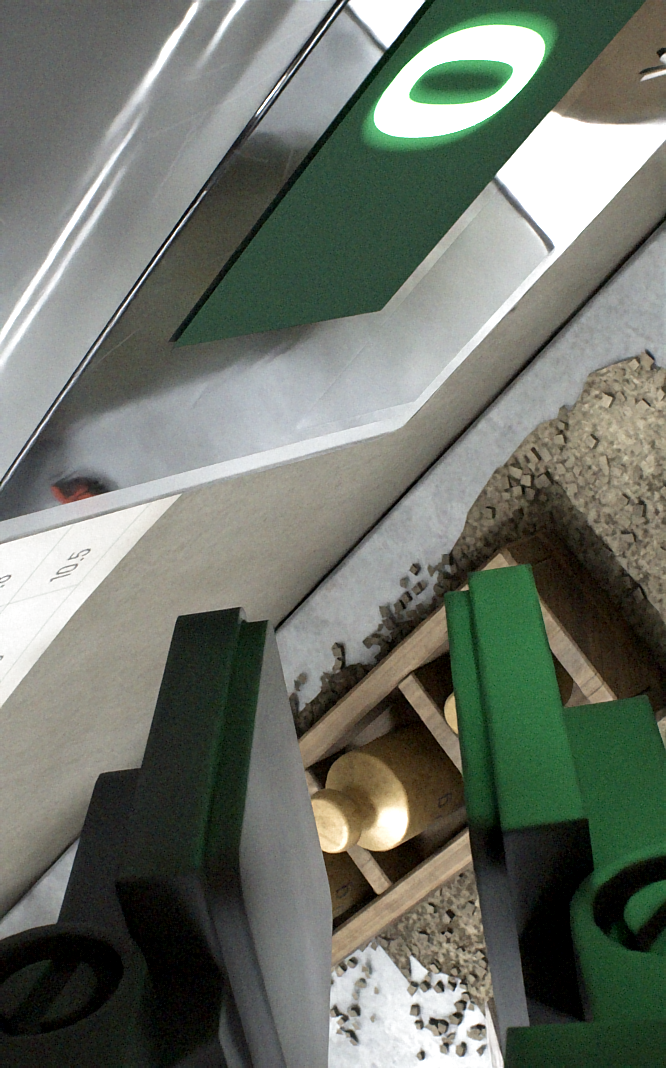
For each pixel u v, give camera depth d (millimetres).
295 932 116
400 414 224
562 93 163
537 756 99
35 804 708
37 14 129
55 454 166
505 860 95
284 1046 103
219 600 610
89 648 562
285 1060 102
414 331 199
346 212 158
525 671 110
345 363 194
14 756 622
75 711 620
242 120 133
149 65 124
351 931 650
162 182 134
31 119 132
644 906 88
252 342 172
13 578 445
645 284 542
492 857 95
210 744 108
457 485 611
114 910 106
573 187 189
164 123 128
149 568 528
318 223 156
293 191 147
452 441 617
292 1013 108
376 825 597
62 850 828
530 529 591
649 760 111
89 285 142
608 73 167
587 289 557
